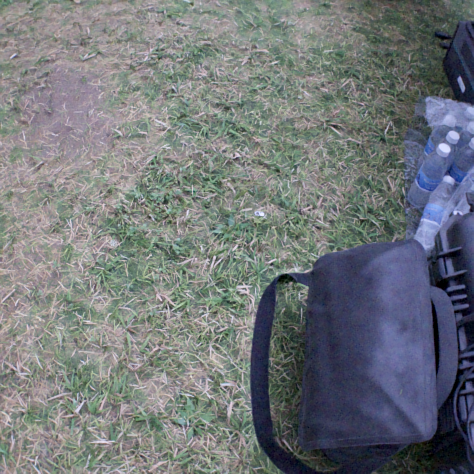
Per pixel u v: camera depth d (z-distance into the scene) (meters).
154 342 1.057
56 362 1.024
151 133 1.414
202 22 1.752
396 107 1.564
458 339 0.846
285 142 1.431
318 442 0.790
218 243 1.224
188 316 1.112
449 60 1.662
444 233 0.971
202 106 1.480
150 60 1.605
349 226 1.281
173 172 1.339
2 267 1.140
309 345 0.910
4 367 1.004
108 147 1.374
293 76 1.606
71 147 1.367
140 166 1.338
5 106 1.449
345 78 1.625
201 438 0.962
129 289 1.120
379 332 0.820
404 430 0.733
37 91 1.493
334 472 0.903
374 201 1.304
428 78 1.677
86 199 1.270
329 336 0.873
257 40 1.684
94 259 1.174
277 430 0.966
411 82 1.628
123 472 0.898
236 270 1.170
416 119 1.516
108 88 1.514
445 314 0.849
